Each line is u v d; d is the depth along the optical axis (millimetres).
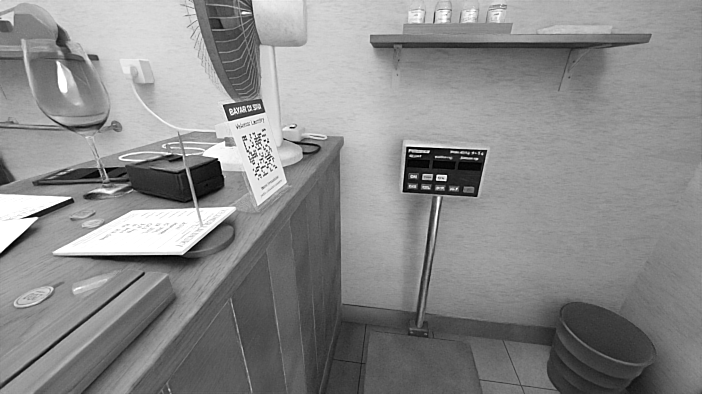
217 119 973
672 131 800
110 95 991
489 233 1011
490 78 808
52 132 1088
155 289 232
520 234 996
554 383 1020
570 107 811
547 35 627
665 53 730
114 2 862
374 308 1227
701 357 787
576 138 842
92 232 349
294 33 541
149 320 228
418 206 1005
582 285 1046
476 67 801
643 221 917
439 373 973
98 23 895
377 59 828
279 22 523
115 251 297
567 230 966
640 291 986
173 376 240
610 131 822
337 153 908
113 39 909
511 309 1137
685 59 729
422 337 1106
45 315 236
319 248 747
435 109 863
